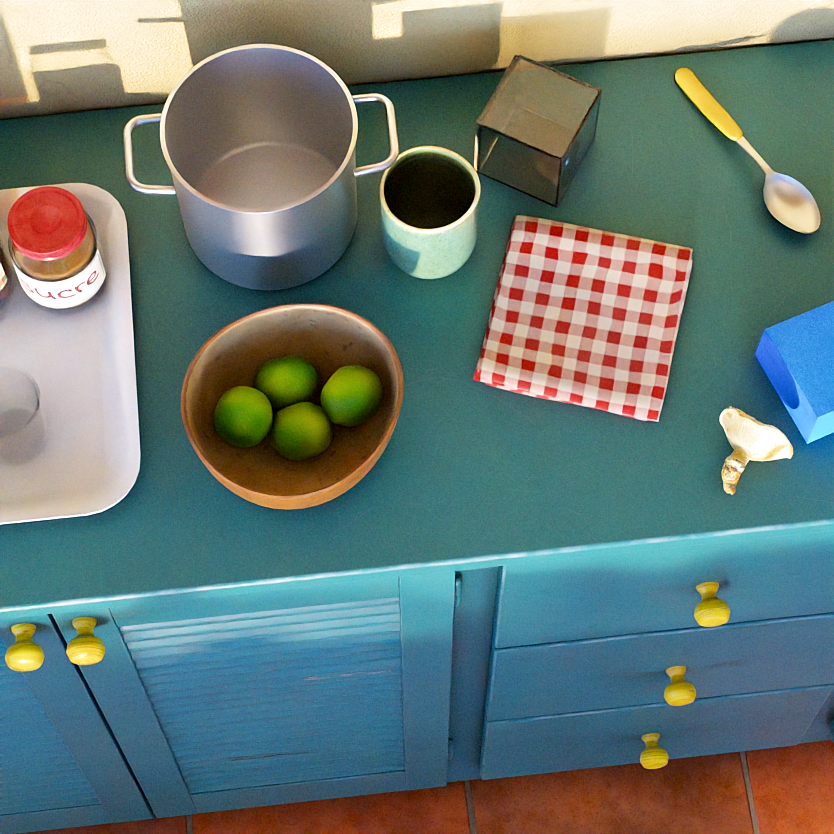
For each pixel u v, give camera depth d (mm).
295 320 1618
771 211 1701
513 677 1919
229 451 1610
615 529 1596
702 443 1627
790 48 1782
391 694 1933
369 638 1774
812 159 1735
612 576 1687
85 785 2101
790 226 1697
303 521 1600
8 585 1578
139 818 2241
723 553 1666
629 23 1735
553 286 1677
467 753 2231
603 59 1781
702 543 1609
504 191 1723
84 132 1748
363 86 1766
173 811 2230
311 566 1584
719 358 1658
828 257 1696
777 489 1610
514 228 1696
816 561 1711
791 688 2073
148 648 1723
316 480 1602
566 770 2268
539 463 1620
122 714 1880
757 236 1704
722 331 1668
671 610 1787
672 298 1668
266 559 1587
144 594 1576
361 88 1766
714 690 2038
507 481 1613
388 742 2089
